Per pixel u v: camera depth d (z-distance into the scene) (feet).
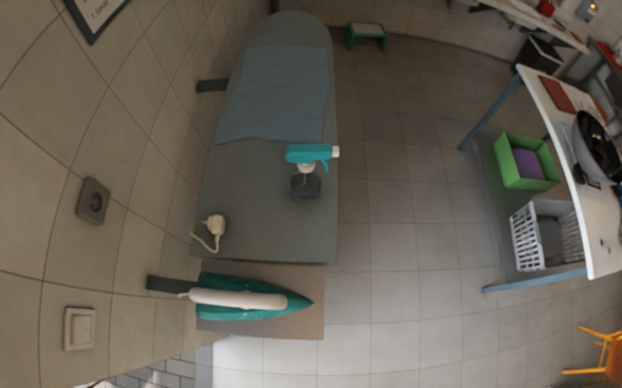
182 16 2.102
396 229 5.111
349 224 5.133
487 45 7.319
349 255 4.908
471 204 5.351
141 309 1.821
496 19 6.179
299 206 2.099
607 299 4.299
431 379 3.997
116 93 1.436
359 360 4.181
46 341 0.794
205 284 1.690
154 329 1.980
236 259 1.953
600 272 1.978
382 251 4.944
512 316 4.391
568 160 2.580
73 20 0.845
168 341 2.202
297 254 1.958
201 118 3.058
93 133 1.273
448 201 5.364
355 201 5.314
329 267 4.818
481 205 5.349
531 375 3.815
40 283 0.842
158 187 2.180
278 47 2.842
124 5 1.217
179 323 2.496
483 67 7.333
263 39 2.920
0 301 0.557
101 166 1.389
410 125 6.094
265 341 4.284
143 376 3.832
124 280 1.636
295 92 2.550
